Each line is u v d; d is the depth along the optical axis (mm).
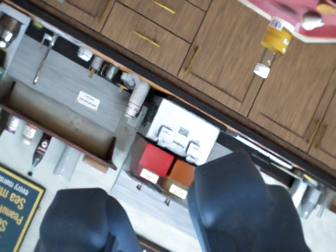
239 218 167
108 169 5253
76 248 173
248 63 4685
